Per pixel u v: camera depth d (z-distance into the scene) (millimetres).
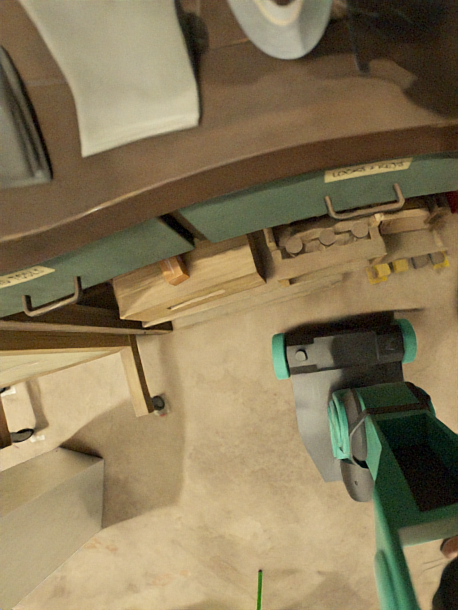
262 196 275
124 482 1046
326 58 193
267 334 1066
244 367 1063
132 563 1035
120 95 186
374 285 1072
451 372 1063
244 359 1063
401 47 194
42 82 193
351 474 717
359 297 1071
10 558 728
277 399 1059
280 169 219
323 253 736
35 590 1031
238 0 160
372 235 757
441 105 192
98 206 189
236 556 1038
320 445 886
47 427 1052
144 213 220
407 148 222
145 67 182
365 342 874
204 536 1040
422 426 340
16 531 722
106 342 787
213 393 1059
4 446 923
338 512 1045
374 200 348
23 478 825
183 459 1051
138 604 1029
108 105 186
